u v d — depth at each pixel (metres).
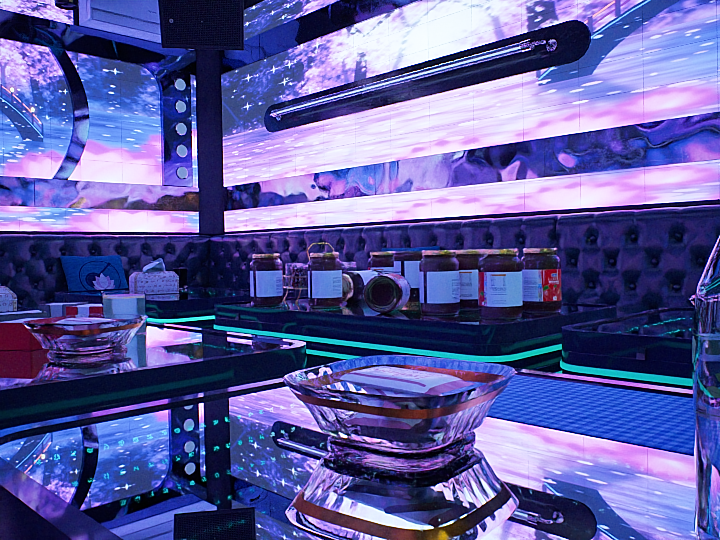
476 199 3.763
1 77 4.531
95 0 4.752
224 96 5.551
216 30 4.468
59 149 4.804
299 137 4.866
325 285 2.124
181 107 5.426
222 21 4.438
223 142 5.581
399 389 0.582
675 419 0.669
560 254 3.217
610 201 3.204
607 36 3.190
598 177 3.244
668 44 2.988
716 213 2.726
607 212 3.089
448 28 3.869
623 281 2.991
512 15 3.561
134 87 5.204
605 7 3.192
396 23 4.157
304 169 4.836
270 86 5.097
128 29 5.005
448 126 3.890
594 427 0.646
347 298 2.269
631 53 3.109
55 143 4.784
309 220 4.812
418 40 4.033
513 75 3.546
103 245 4.870
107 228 5.054
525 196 3.537
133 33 5.091
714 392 0.373
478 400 0.560
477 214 3.761
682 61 2.947
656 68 3.029
